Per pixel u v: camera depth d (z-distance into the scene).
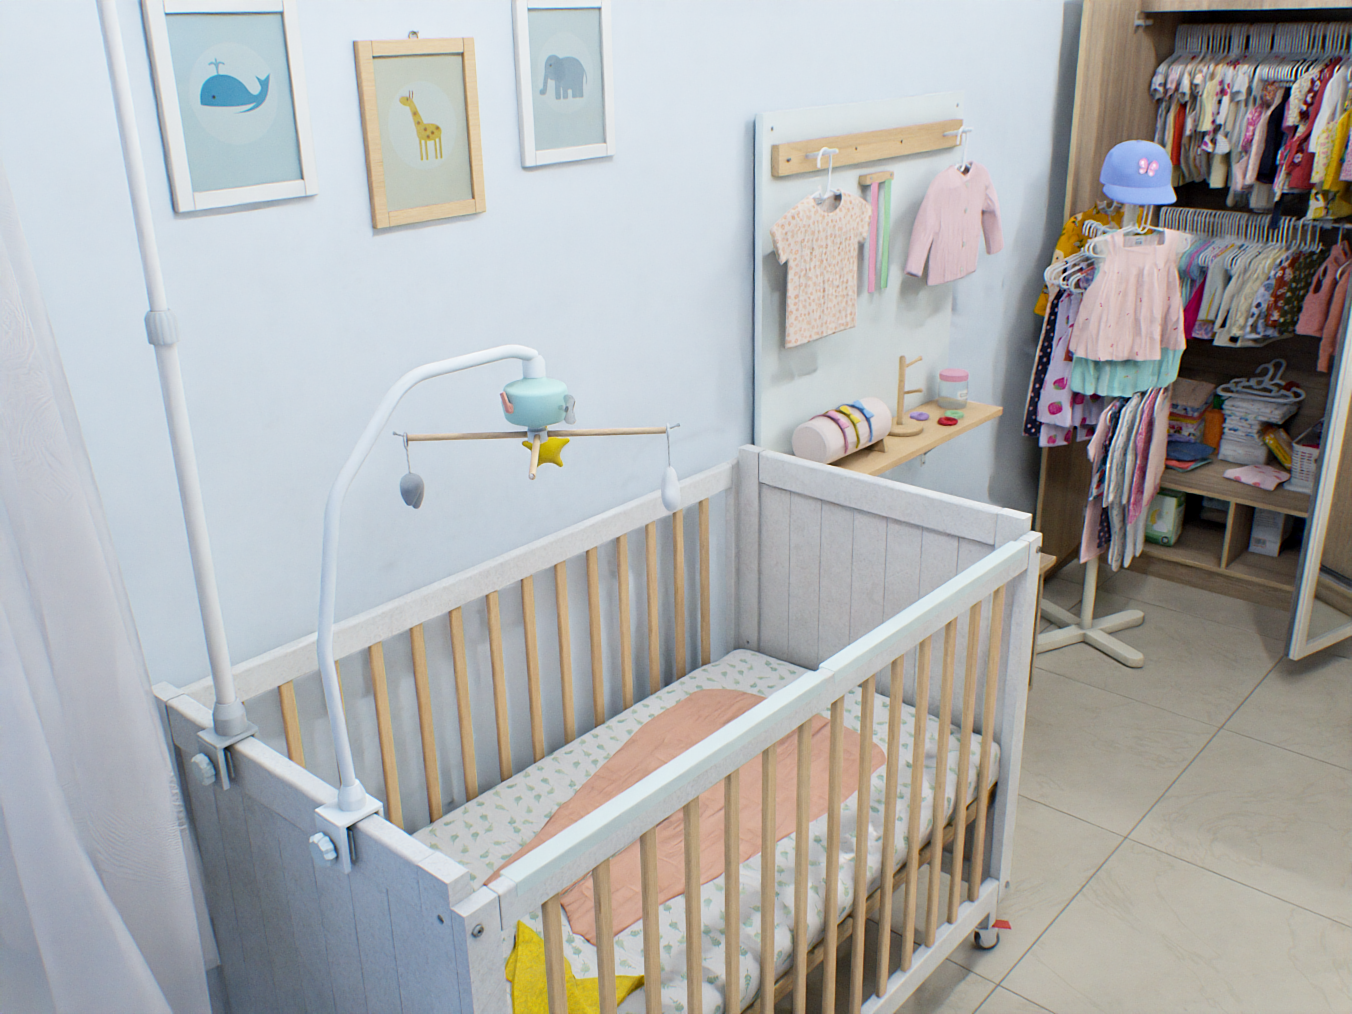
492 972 1.305
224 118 1.628
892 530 2.323
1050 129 3.402
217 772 1.511
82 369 1.570
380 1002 1.459
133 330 1.607
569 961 1.762
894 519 2.313
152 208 1.590
